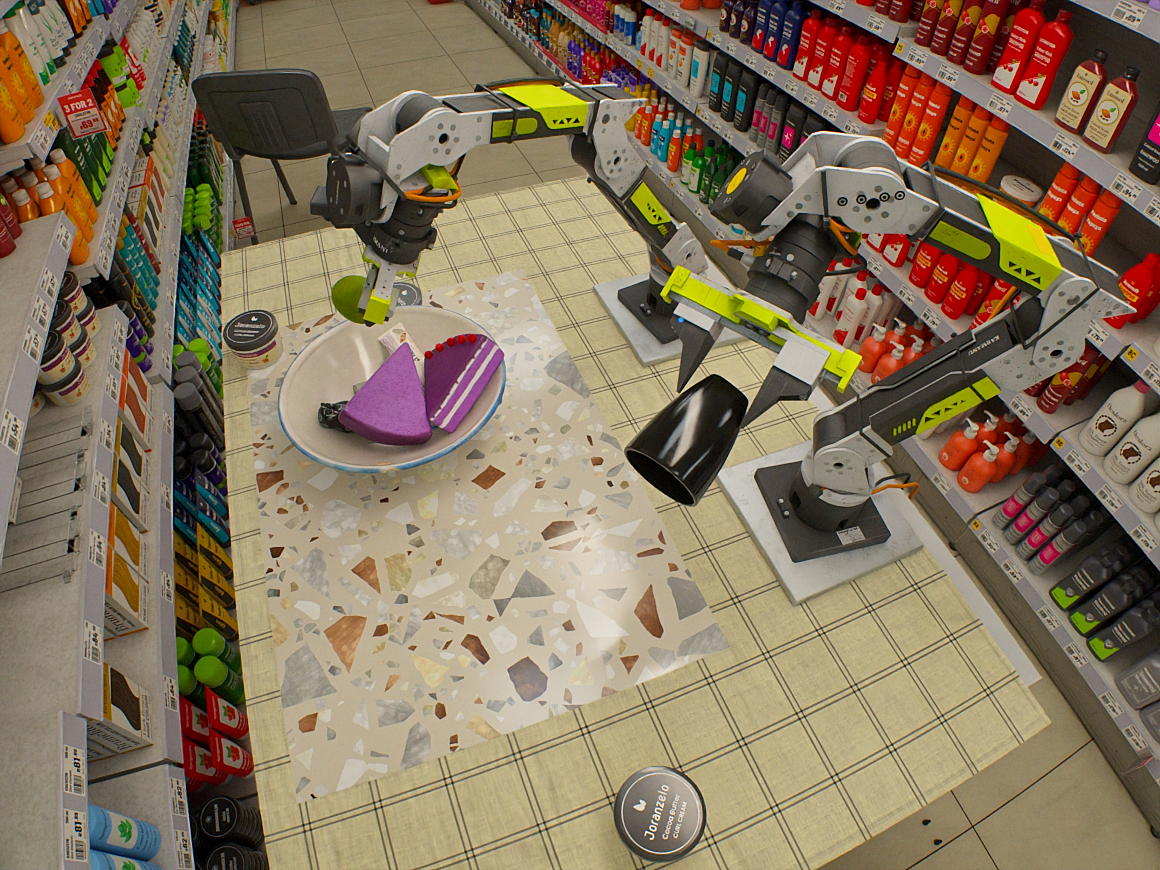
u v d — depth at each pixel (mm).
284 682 715
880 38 1623
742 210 530
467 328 968
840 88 1743
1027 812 1295
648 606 782
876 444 699
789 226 547
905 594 789
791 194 502
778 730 686
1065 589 1396
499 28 4288
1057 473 1433
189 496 1494
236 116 2071
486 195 1377
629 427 963
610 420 971
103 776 902
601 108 698
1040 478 1423
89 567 886
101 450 1033
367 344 980
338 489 888
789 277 529
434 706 703
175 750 959
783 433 958
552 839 617
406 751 671
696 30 2266
